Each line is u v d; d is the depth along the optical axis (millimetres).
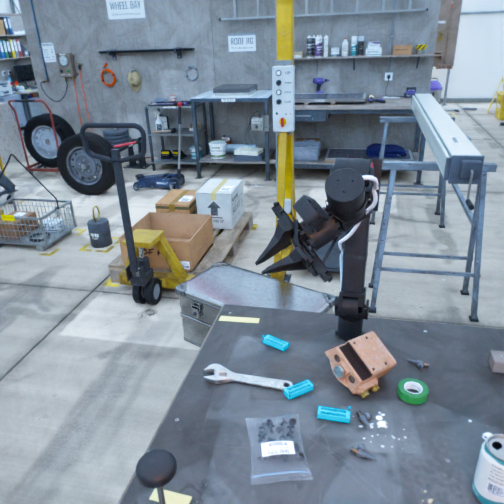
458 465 854
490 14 9583
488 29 9700
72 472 1978
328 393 1034
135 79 6153
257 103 6029
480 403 990
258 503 801
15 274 3659
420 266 3522
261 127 5328
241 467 868
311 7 5424
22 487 1921
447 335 1208
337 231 804
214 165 6380
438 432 924
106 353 2708
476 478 778
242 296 2543
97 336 2864
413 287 3247
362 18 5356
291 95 3113
